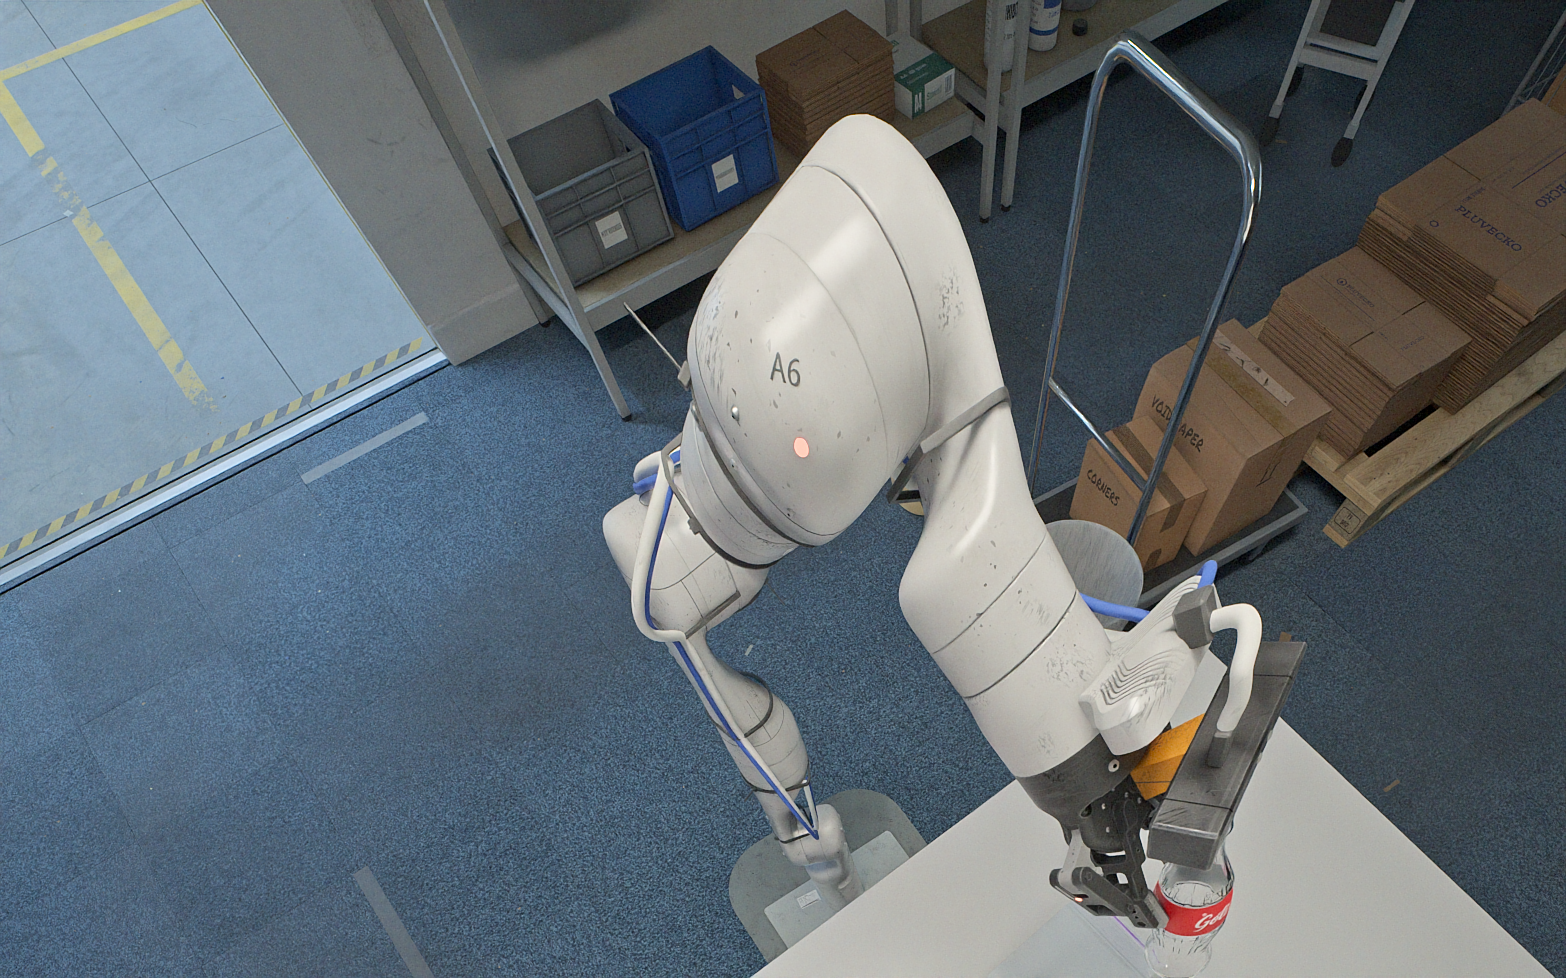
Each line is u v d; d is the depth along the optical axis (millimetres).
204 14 2197
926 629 219
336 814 1463
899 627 1587
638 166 1481
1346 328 1403
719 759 1498
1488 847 1443
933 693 1541
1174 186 1983
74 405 1765
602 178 1459
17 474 1706
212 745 1507
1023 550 196
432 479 1701
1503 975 643
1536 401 1739
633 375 1792
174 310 1853
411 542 1651
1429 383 1447
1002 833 681
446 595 1611
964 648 218
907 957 647
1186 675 203
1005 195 1918
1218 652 1569
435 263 1630
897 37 1747
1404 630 1584
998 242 1922
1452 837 1449
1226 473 1264
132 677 1552
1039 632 211
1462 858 1437
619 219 1532
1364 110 2048
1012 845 677
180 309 1854
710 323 151
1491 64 2129
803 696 1539
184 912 1406
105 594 1611
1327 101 2083
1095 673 226
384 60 1353
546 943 1389
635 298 1606
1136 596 1144
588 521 1667
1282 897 663
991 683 228
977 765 1494
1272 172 1998
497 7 1389
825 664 1561
